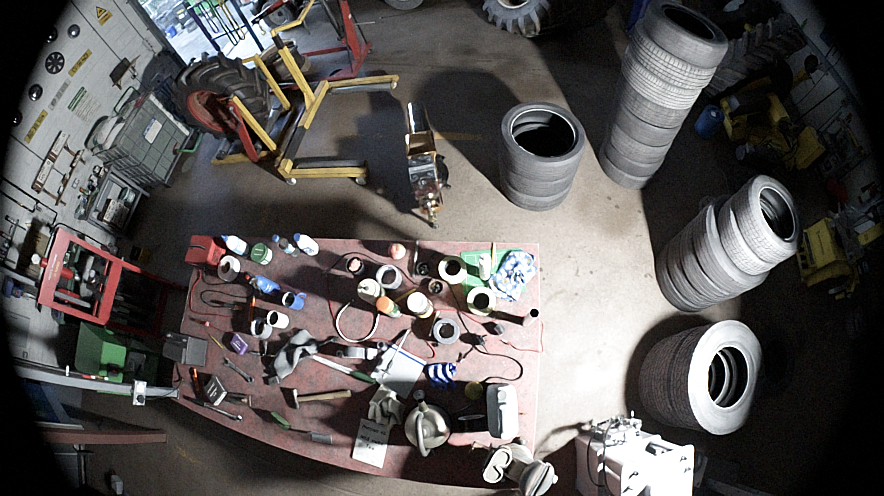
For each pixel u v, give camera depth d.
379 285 1.442
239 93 2.501
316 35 4.307
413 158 2.218
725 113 2.471
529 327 1.364
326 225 2.752
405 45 3.734
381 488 1.842
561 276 2.305
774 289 1.894
